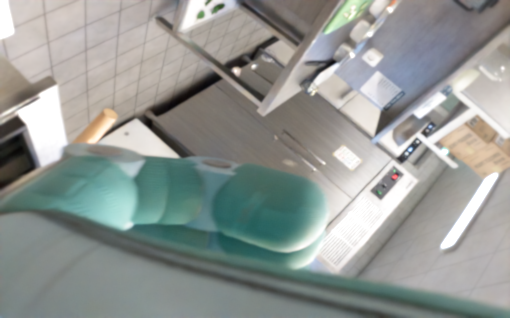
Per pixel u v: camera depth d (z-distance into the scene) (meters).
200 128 3.292
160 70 2.920
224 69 2.202
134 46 2.400
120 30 2.158
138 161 0.070
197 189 0.075
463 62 1.760
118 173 0.064
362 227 3.281
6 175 1.188
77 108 2.502
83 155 0.066
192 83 3.573
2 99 0.668
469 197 3.340
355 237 3.224
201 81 3.688
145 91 3.027
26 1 1.496
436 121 5.329
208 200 0.077
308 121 3.623
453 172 4.418
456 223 3.081
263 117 3.510
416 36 1.980
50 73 2.011
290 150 3.371
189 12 2.107
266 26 2.474
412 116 2.159
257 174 0.077
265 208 0.073
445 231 3.123
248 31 3.486
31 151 0.766
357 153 3.611
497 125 2.031
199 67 3.389
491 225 2.549
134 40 2.344
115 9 1.971
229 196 0.075
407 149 3.806
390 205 3.457
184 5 2.042
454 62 1.940
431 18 1.864
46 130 0.806
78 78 2.242
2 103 0.664
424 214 3.954
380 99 2.389
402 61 2.129
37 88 0.696
